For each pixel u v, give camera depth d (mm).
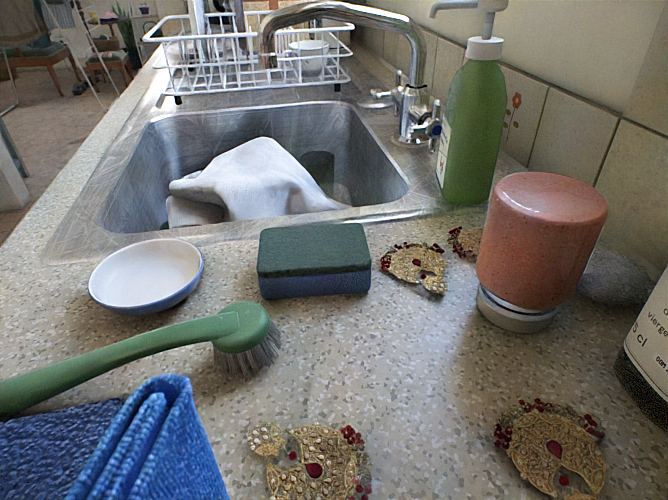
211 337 273
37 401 260
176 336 270
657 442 244
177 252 383
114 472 103
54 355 308
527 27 507
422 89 565
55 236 431
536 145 499
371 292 355
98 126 711
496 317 316
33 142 3111
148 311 317
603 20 397
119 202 529
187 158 793
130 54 4841
